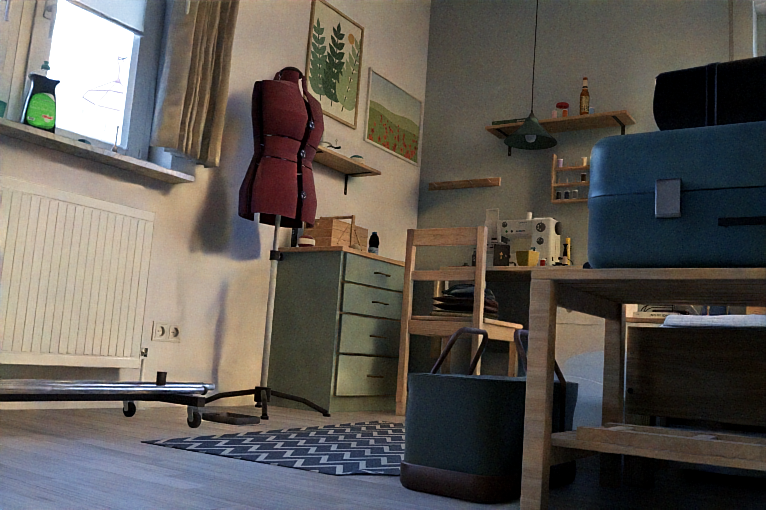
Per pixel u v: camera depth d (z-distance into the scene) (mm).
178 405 3040
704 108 1490
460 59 4658
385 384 3601
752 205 1240
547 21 4362
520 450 1516
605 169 1392
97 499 1218
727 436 1378
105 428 2154
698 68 1516
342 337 3319
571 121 4014
